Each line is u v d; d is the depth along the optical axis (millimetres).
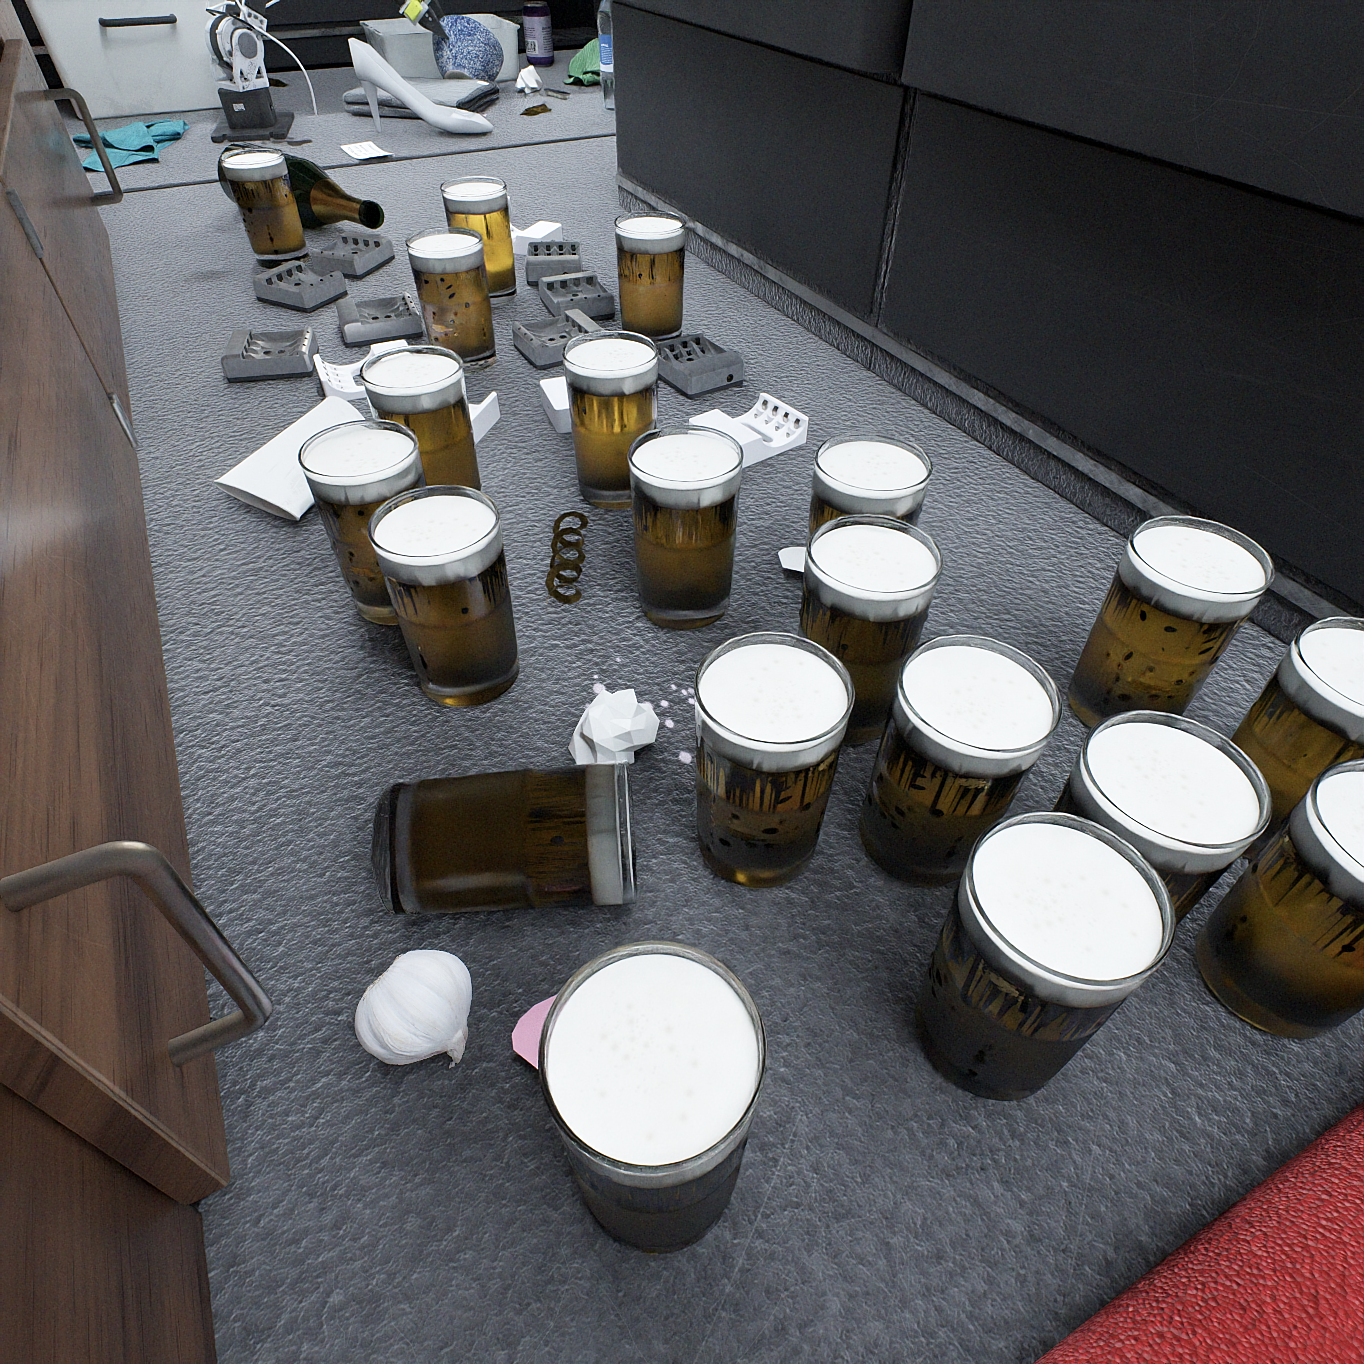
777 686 393
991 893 316
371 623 598
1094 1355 287
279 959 418
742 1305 321
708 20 878
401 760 509
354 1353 310
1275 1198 321
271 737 521
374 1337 313
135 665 459
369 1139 361
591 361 638
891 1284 326
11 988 220
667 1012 283
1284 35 442
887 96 741
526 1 2141
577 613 607
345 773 502
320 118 1676
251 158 1034
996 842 332
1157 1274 309
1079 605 618
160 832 396
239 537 670
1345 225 476
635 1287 324
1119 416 641
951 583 635
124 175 1384
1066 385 674
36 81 935
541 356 874
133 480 649
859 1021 398
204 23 1634
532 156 1486
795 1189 348
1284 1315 283
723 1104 263
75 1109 254
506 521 689
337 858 460
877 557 463
